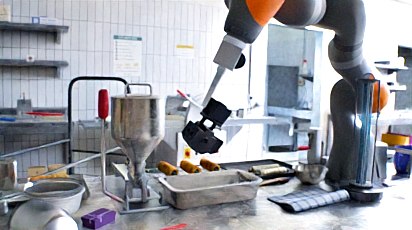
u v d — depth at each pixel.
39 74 3.213
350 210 1.043
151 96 0.996
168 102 3.502
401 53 9.189
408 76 6.444
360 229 0.898
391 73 5.393
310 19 1.007
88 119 3.465
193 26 3.872
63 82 3.320
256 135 4.406
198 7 3.873
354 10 1.073
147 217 0.953
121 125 0.975
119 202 1.036
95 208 1.003
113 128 0.997
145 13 3.612
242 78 4.227
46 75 3.243
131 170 1.053
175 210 1.015
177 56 3.819
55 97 3.301
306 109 5.274
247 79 4.260
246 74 4.247
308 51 6.165
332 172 1.406
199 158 3.241
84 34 3.360
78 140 3.441
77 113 3.410
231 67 0.907
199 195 1.036
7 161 1.097
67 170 3.367
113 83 3.541
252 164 1.626
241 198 1.109
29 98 2.965
